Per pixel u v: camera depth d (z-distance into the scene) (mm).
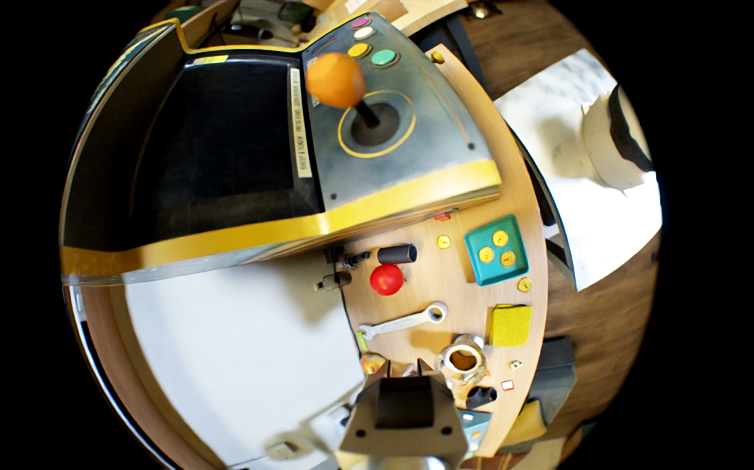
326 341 450
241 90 122
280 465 170
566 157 122
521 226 171
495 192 121
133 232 54
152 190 69
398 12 136
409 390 79
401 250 273
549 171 156
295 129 153
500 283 199
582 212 115
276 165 140
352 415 74
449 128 91
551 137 134
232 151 117
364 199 121
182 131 85
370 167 121
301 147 154
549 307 518
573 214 131
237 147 120
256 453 159
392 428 58
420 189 103
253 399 255
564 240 163
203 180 101
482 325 219
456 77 183
